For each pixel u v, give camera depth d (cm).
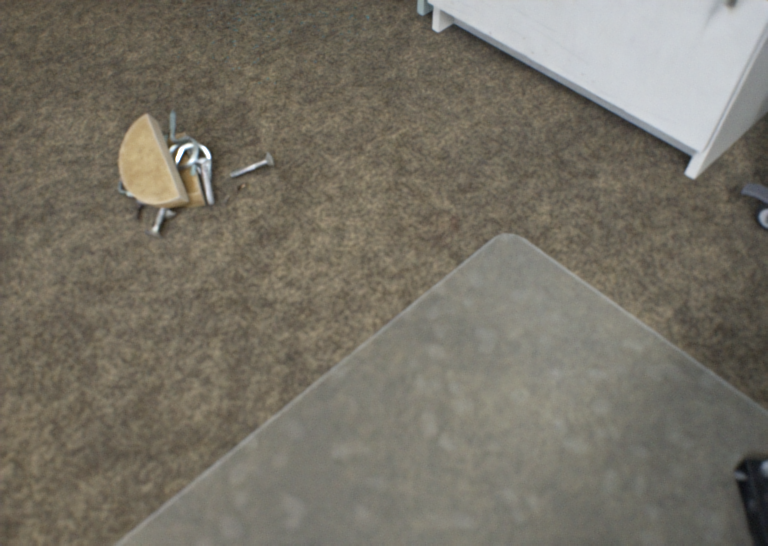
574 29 96.3
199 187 95.3
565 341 82.0
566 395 77.7
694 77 86.6
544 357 80.7
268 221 94.8
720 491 70.6
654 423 75.3
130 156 92.1
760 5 75.6
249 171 99.8
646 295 85.7
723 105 85.8
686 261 88.9
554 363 80.2
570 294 86.1
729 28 79.7
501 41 108.3
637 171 99.1
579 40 96.8
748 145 101.8
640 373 79.1
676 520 69.0
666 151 101.4
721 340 81.6
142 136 92.2
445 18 120.1
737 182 97.3
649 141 102.8
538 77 112.8
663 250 90.1
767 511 65.8
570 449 73.8
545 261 89.4
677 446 73.7
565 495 70.8
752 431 74.6
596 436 74.6
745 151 101.0
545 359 80.5
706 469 72.1
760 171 98.5
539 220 93.7
